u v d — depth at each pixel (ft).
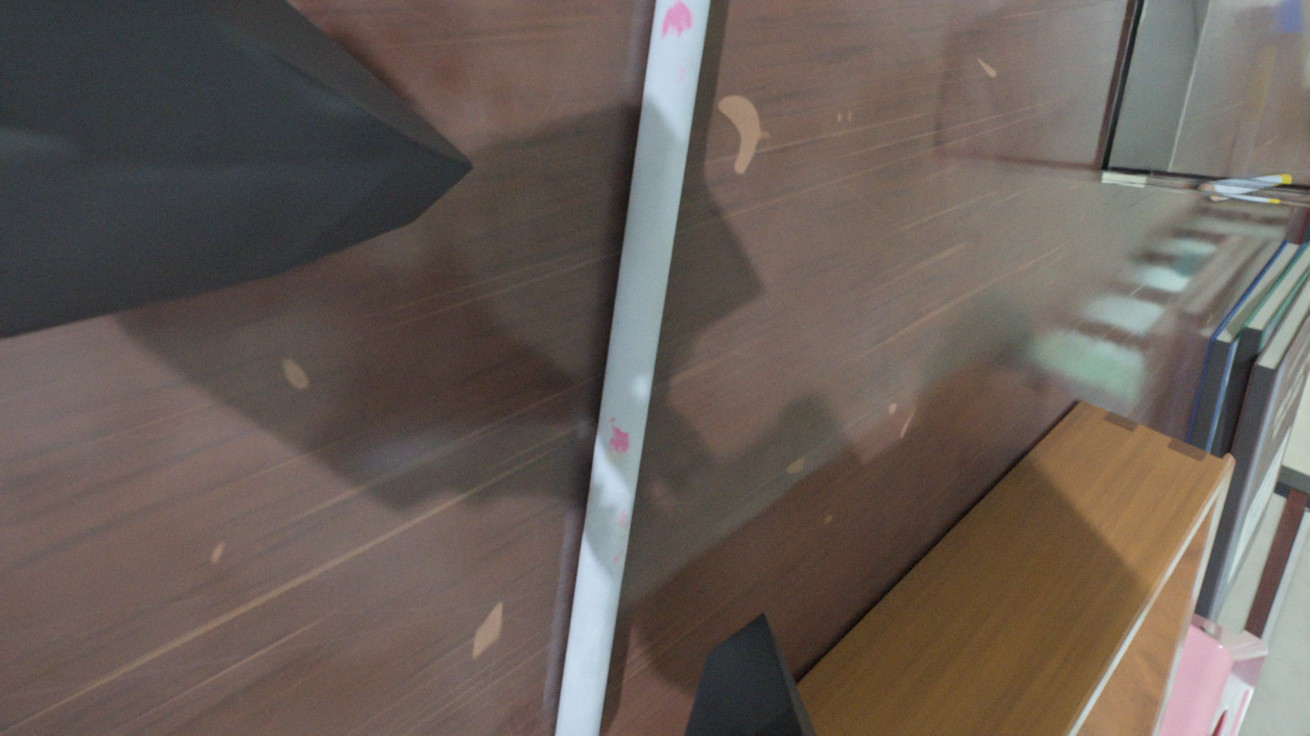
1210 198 0.993
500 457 0.280
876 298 0.445
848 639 0.527
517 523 0.294
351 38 0.206
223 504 0.215
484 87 0.237
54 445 0.183
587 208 0.278
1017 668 0.486
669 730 0.409
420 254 0.237
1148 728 0.822
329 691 0.255
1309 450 8.530
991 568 0.576
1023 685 0.473
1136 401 0.997
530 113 0.251
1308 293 1.375
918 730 0.452
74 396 0.184
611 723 0.371
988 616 0.530
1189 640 1.095
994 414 0.634
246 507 0.219
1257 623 8.698
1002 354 0.612
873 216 0.419
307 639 0.244
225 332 0.203
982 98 0.473
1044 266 0.627
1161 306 0.957
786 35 0.330
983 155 0.495
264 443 0.218
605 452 0.294
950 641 0.514
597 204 0.281
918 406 0.525
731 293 0.349
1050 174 0.584
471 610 0.289
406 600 0.267
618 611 0.352
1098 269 0.732
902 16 0.388
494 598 0.296
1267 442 1.355
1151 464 0.675
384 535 0.254
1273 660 8.670
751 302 0.362
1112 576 0.552
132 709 0.212
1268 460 1.476
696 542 0.381
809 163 0.365
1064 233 0.640
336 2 0.202
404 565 0.263
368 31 0.209
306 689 0.248
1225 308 1.291
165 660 0.215
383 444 0.245
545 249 0.270
